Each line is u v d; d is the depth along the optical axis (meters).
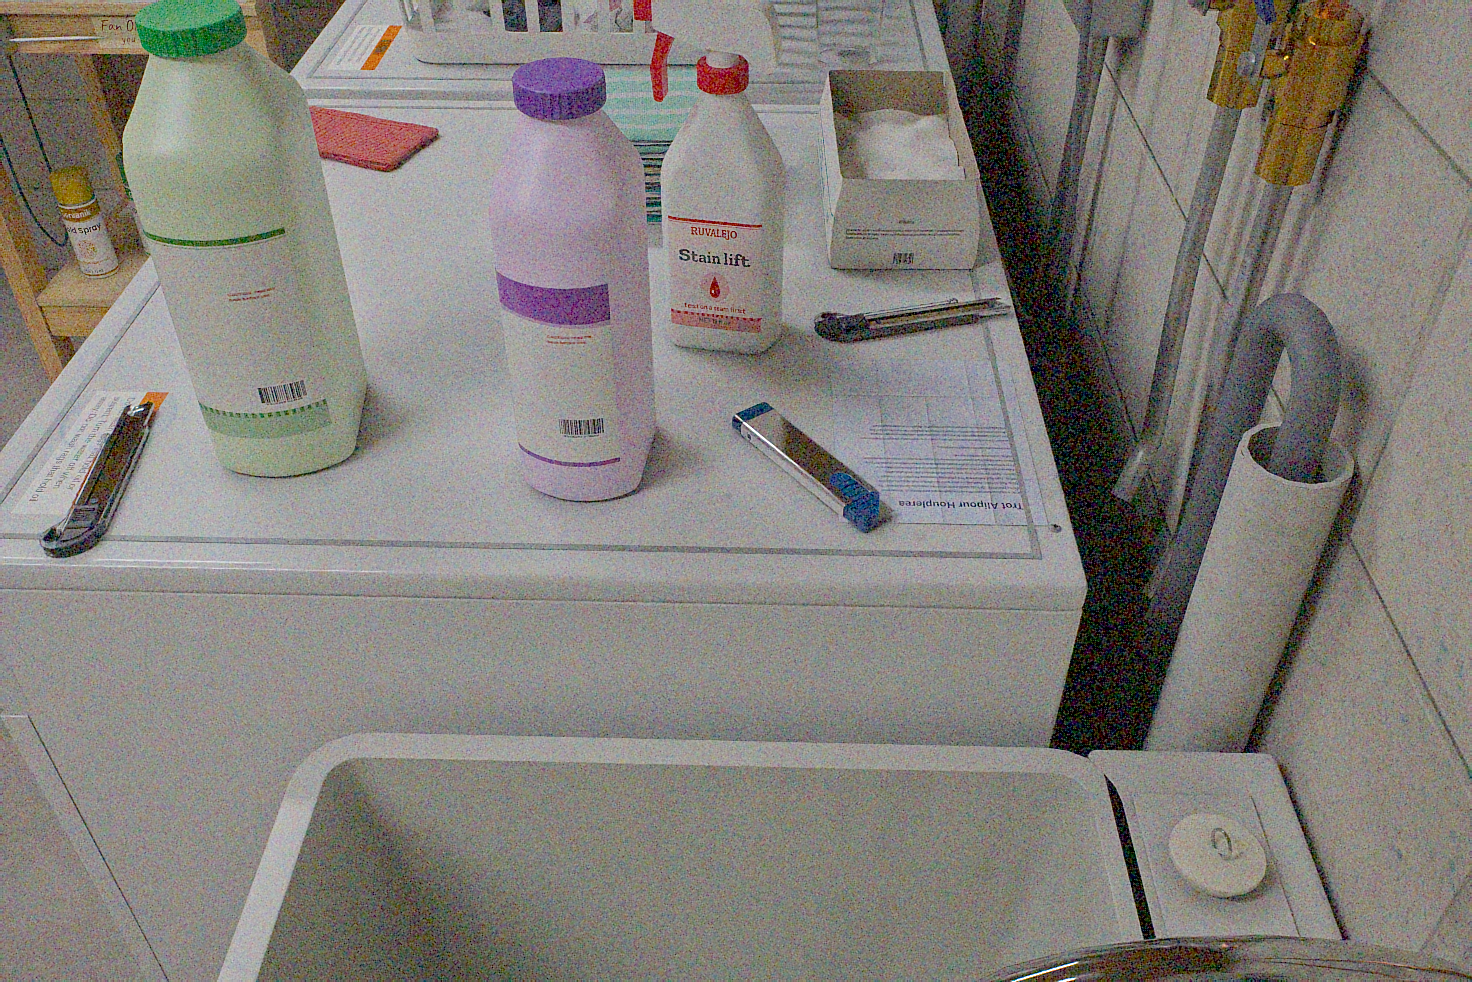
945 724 0.817
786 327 0.948
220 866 0.940
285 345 0.752
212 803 0.891
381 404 0.873
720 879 0.840
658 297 0.981
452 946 0.891
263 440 0.788
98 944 1.642
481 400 0.876
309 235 0.739
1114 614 1.177
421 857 0.835
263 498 0.796
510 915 0.869
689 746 0.786
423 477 0.812
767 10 0.787
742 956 0.889
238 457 0.800
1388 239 0.672
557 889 0.851
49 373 2.479
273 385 0.764
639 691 0.805
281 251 0.719
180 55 0.672
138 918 0.987
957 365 0.909
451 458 0.827
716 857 0.827
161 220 0.697
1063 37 1.424
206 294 0.722
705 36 0.794
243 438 0.788
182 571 0.750
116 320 0.954
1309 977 0.399
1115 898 0.705
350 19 1.441
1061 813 0.788
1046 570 0.747
